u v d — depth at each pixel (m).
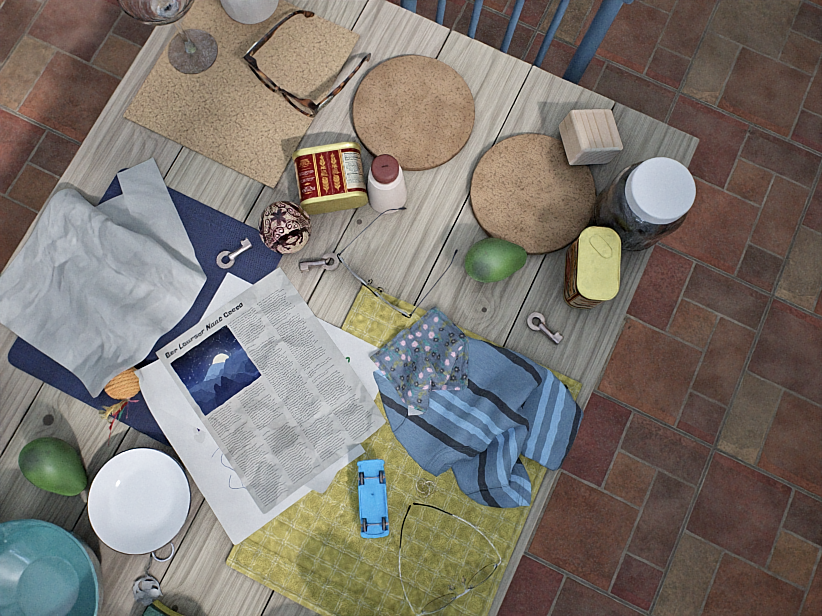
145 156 0.969
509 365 0.897
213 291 0.929
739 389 1.666
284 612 0.849
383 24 1.014
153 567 0.858
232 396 0.900
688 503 1.609
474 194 0.948
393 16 1.017
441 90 0.980
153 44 1.005
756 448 1.636
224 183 0.962
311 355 0.910
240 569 0.854
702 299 1.709
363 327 0.917
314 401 0.895
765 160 1.786
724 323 1.697
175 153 0.970
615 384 1.665
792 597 1.569
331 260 0.941
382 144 0.962
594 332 0.923
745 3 1.879
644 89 1.824
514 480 0.862
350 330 0.917
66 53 1.835
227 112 0.980
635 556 1.586
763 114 1.812
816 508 1.609
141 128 0.978
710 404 1.657
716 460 1.630
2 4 1.863
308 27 1.008
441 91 0.979
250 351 0.912
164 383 0.897
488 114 0.986
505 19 1.863
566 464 1.626
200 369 0.905
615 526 1.598
